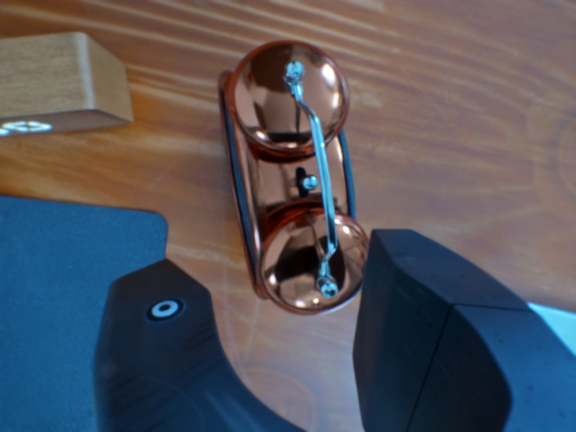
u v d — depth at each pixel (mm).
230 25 282
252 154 178
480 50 292
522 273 310
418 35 289
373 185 298
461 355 100
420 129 296
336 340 308
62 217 287
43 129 266
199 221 294
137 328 97
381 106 293
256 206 179
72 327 295
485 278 112
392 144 296
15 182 286
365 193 298
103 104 228
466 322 97
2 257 288
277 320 304
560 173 304
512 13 291
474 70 293
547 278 311
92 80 218
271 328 304
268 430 74
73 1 276
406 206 300
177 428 74
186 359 87
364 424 156
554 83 297
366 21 287
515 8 291
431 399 116
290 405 311
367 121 293
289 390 310
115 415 76
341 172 186
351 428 315
